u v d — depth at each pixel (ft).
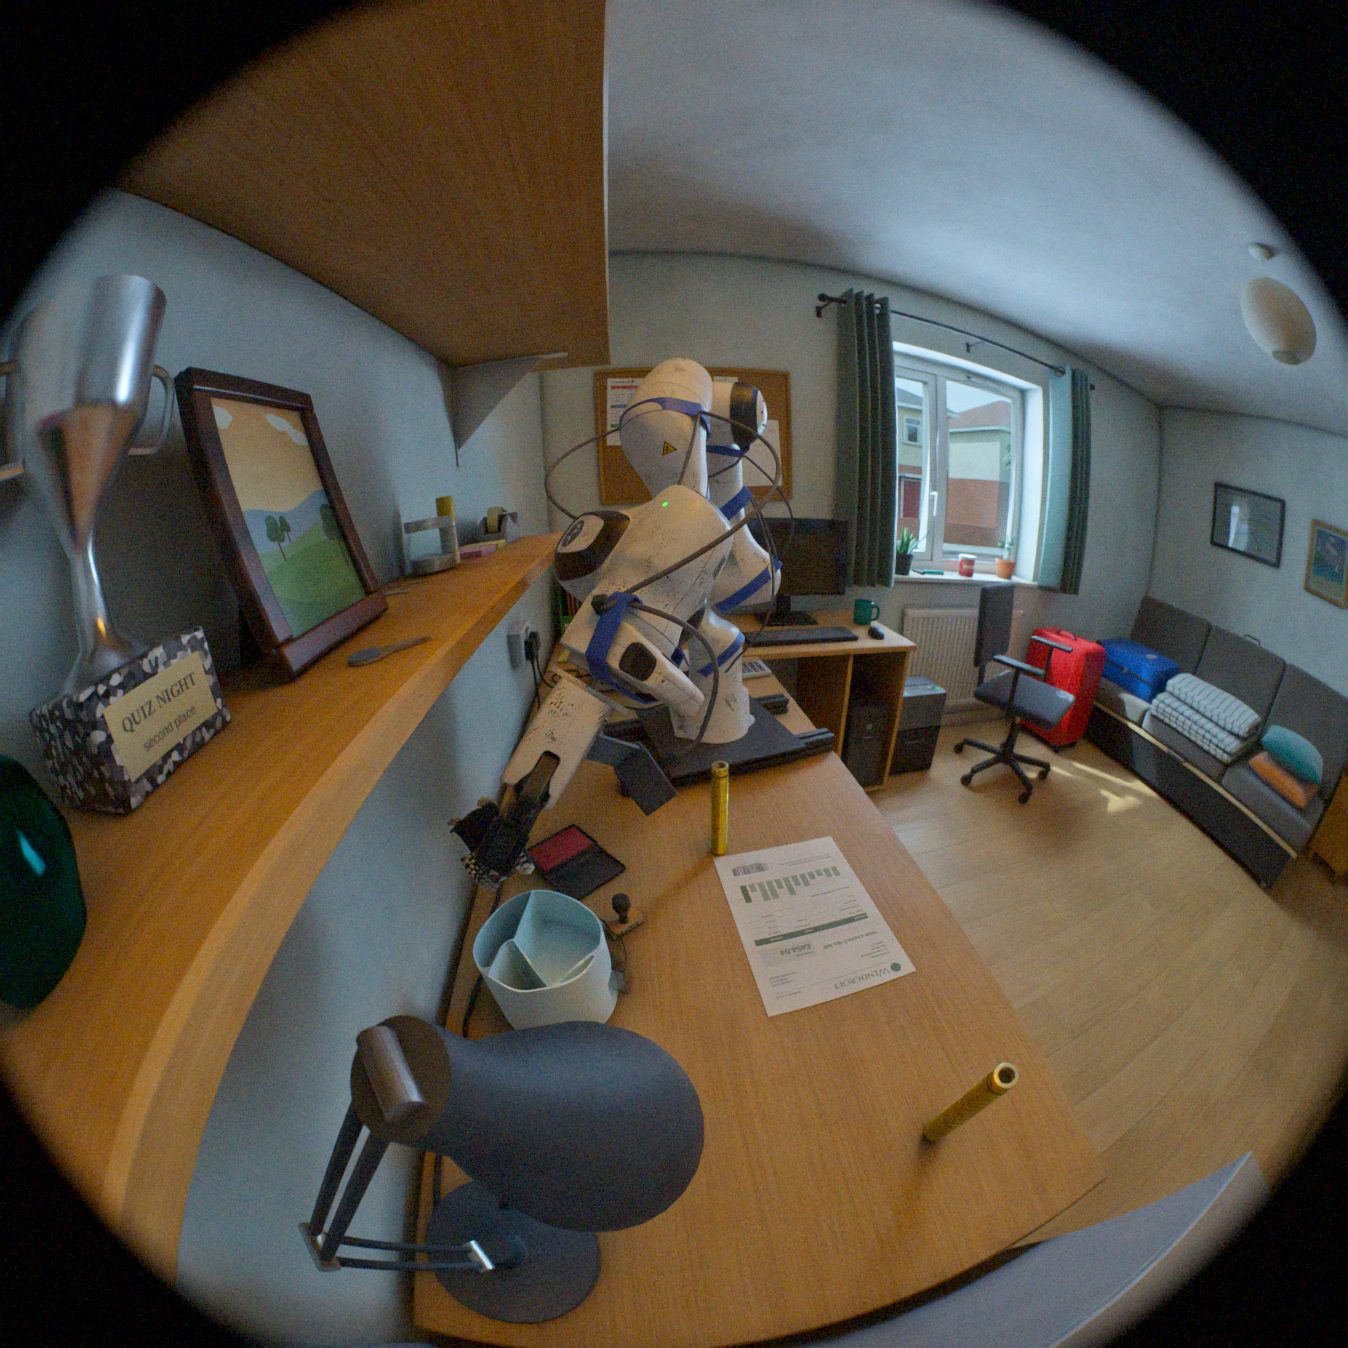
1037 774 6.714
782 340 5.394
